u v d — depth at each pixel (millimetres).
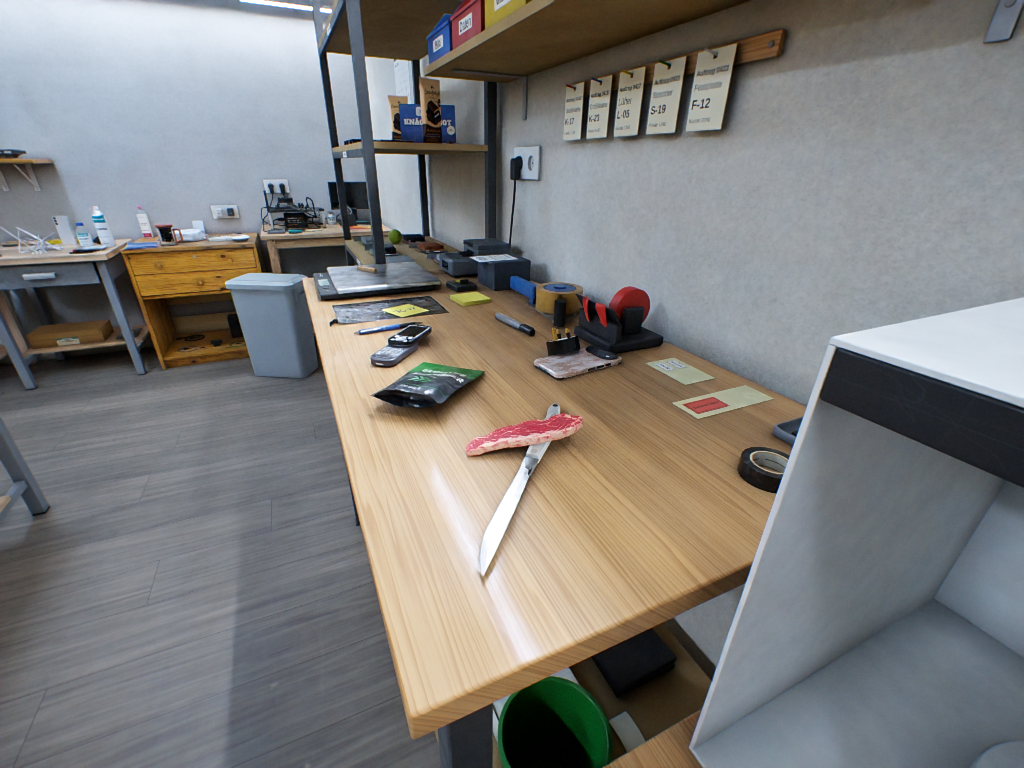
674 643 962
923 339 228
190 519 1699
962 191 487
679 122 805
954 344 222
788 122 637
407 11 1321
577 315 1032
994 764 353
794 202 649
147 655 1231
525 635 329
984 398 181
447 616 342
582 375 738
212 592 1413
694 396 675
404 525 428
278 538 1619
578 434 576
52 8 2444
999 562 475
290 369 2791
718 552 402
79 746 1038
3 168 2607
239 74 2864
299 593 1413
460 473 500
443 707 289
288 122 3065
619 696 862
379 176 3240
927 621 507
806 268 649
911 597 490
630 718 826
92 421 2324
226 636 1283
